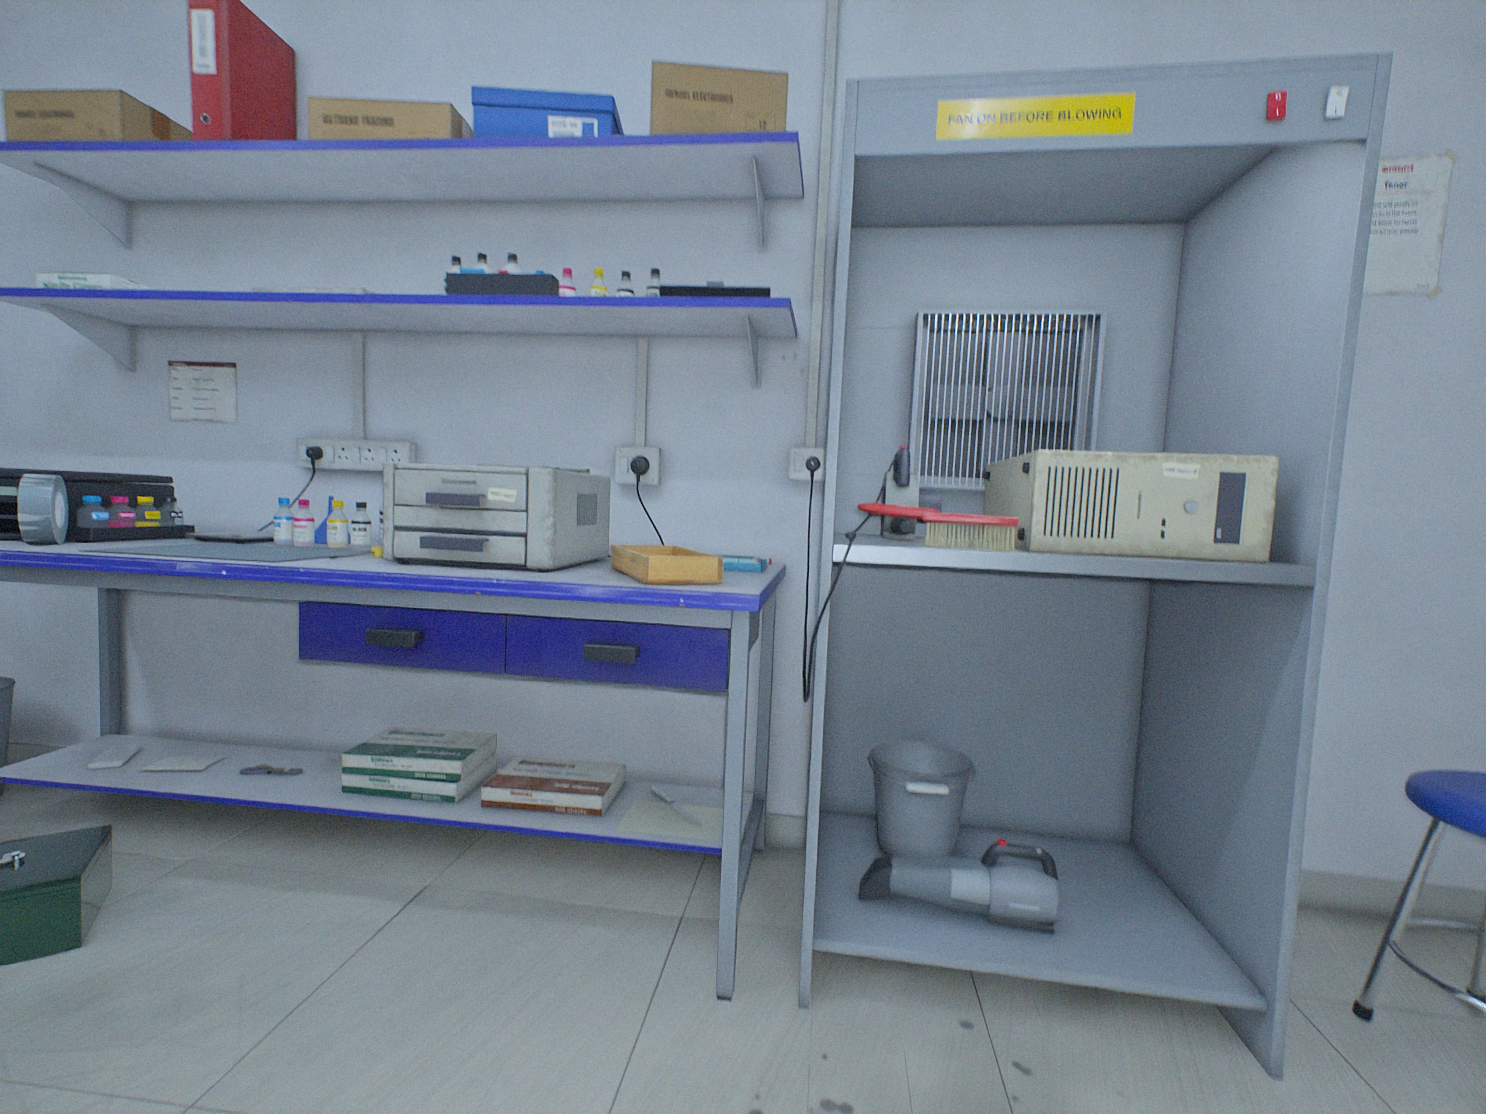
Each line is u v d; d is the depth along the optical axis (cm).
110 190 196.9
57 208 207.4
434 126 169.6
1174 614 160.4
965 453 177.9
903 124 118.5
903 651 181.7
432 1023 124.2
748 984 137.0
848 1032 125.9
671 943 148.6
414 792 174.5
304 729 208.5
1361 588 168.8
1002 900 137.2
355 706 205.9
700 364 185.9
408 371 196.7
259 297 170.6
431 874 171.3
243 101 176.8
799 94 178.0
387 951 142.7
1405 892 132.9
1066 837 178.7
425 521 143.4
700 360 185.8
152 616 212.6
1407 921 133.1
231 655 210.0
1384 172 162.4
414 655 136.0
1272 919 121.8
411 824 196.3
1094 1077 118.9
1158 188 149.8
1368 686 170.1
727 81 157.2
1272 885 122.1
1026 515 128.4
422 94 190.8
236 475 205.8
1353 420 166.6
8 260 210.6
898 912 142.1
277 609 207.1
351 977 135.0
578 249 188.1
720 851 156.6
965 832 178.7
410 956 141.4
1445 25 159.3
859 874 155.9
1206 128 112.6
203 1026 122.1
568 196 184.3
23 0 204.1
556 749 198.6
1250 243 139.1
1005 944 133.4
